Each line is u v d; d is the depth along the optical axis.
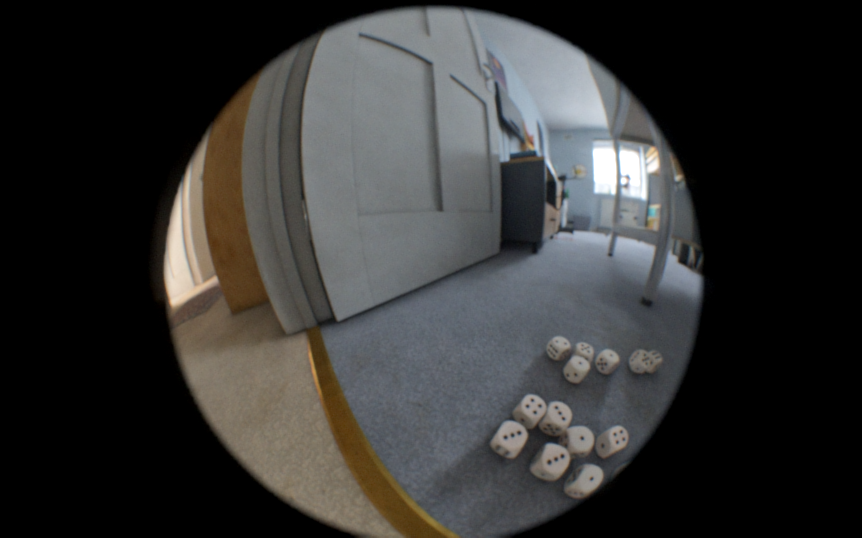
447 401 0.178
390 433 0.139
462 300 0.428
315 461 0.090
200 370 0.113
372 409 0.166
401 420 0.155
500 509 0.053
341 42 0.120
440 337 0.298
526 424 0.125
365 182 0.328
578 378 0.155
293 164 0.231
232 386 0.134
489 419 0.149
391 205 0.391
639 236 0.343
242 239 0.357
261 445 0.077
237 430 0.072
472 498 0.070
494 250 0.843
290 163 0.226
